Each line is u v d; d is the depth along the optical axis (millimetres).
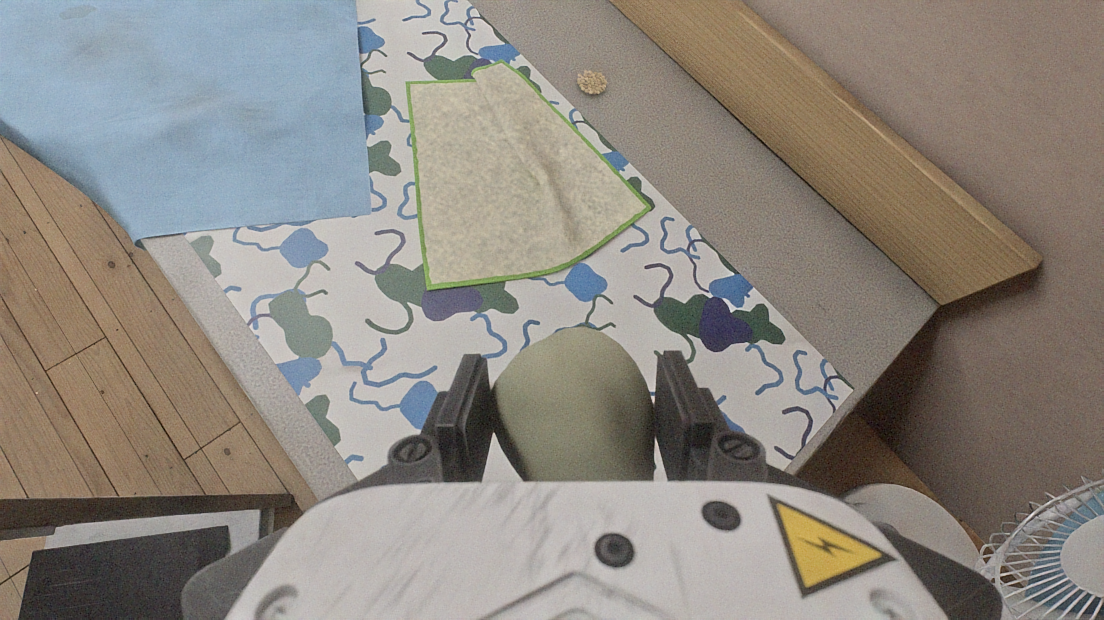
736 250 492
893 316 489
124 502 606
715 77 543
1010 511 611
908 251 490
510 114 496
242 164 450
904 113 437
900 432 676
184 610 86
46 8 483
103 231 1306
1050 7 331
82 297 1239
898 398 642
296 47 507
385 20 538
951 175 438
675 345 445
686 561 67
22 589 1016
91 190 464
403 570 67
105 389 1170
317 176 457
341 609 63
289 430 379
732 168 529
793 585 63
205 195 436
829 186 515
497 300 438
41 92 451
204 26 502
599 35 575
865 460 579
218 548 934
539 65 546
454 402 126
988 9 355
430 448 116
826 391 448
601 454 133
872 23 415
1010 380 509
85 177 448
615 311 449
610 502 77
